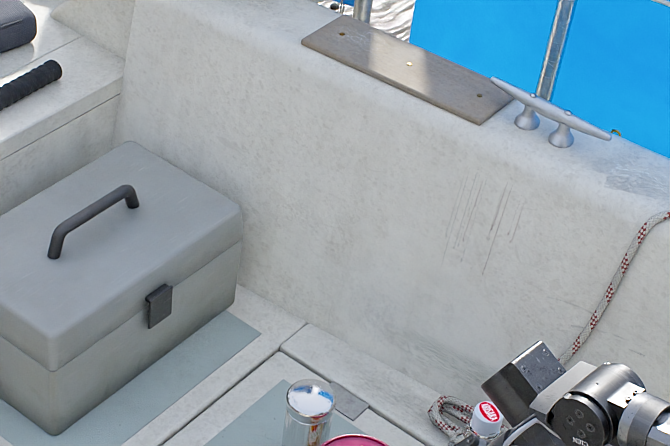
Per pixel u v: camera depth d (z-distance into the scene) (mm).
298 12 1844
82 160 1947
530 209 1671
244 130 1853
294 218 1860
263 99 1820
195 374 1811
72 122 1888
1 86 1877
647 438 1259
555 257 1676
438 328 1799
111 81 1916
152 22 1872
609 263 1641
